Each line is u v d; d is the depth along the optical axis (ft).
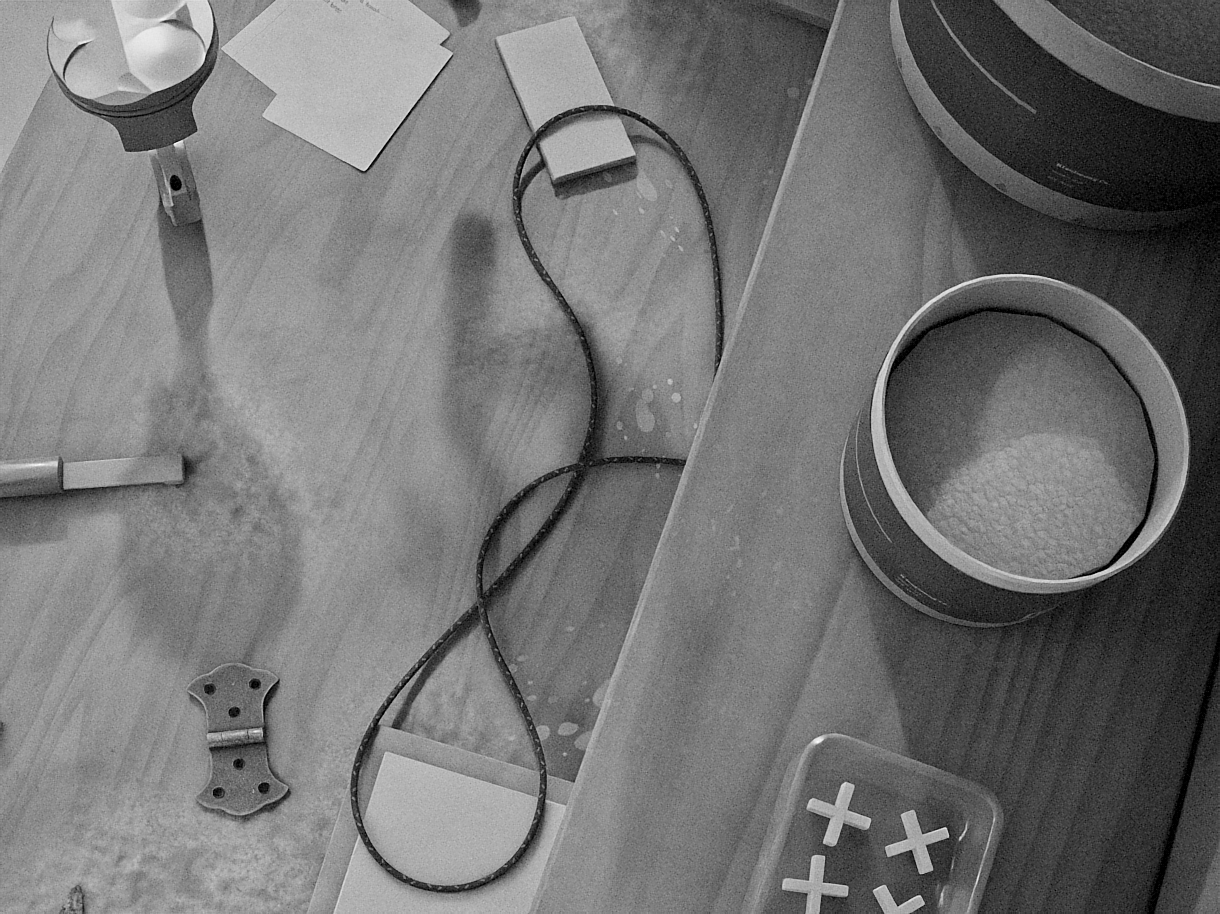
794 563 1.596
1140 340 1.439
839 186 1.688
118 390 3.179
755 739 1.557
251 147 3.297
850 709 1.563
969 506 1.454
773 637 1.579
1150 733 1.554
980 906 1.519
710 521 1.606
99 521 3.120
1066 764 1.549
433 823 2.916
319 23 3.357
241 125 3.309
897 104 1.711
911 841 1.505
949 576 1.443
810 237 1.675
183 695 3.043
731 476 1.616
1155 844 1.530
